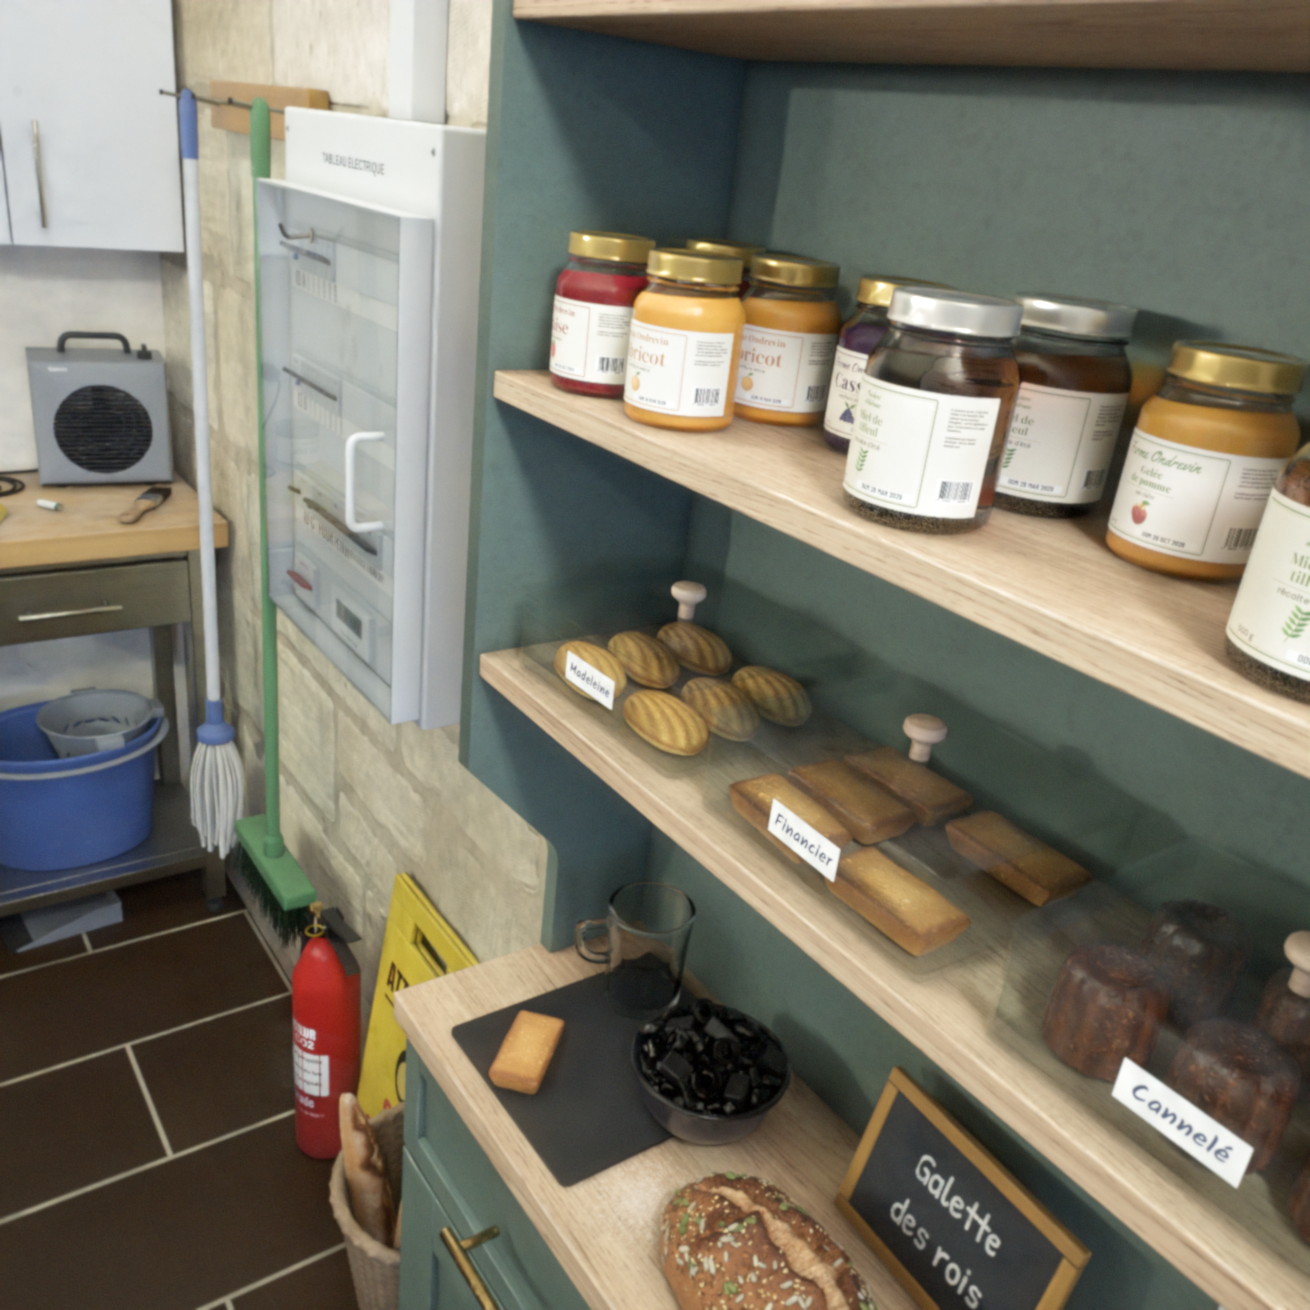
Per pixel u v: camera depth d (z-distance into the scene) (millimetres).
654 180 875
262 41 1721
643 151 860
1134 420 669
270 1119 2049
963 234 746
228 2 1817
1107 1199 520
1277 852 640
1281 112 580
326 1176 1951
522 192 818
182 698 2752
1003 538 592
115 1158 1938
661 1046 949
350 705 1857
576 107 816
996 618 520
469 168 1147
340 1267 1800
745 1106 916
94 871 2395
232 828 2269
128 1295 1721
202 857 2484
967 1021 598
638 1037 959
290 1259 1803
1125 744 707
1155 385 656
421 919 1680
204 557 2087
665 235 899
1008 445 628
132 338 2384
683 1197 833
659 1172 912
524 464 906
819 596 907
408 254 1152
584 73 810
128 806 2425
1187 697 451
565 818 1082
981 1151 799
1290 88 575
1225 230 611
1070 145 676
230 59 1845
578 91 813
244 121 1746
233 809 2252
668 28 714
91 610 2091
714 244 823
